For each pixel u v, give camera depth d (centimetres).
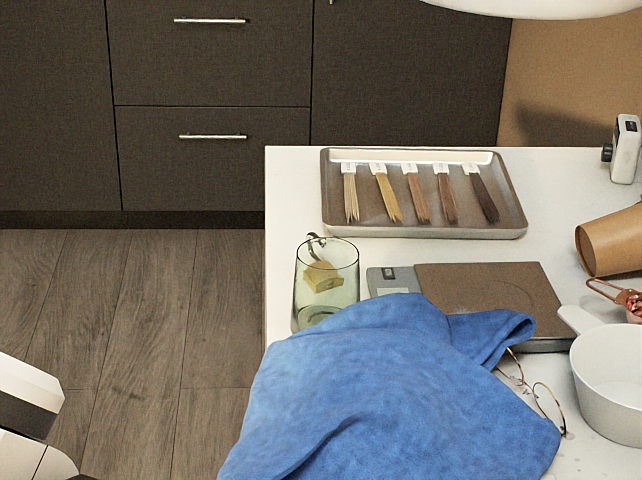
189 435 204.7
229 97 249.9
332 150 134.7
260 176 261.7
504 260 115.1
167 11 237.8
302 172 133.2
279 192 128.0
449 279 107.6
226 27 240.5
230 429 206.7
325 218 118.0
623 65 169.1
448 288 106.0
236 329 237.2
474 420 86.8
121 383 218.5
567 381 96.1
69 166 257.4
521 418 86.0
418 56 246.8
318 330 95.9
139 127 252.8
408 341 90.3
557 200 128.4
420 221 121.1
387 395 83.4
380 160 135.2
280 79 248.1
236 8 238.2
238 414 210.8
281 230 119.6
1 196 260.8
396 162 135.3
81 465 196.3
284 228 120.0
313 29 244.1
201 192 263.3
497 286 106.6
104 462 197.2
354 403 83.5
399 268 109.9
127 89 247.4
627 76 167.3
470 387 88.8
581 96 191.4
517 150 141.2
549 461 83.1
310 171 133.5
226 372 223.0
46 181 259.3
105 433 204.5
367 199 126.4
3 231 273.6
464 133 258.3
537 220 123.6
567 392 94.6
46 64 243.0
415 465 82.2
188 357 227.3
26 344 229.7
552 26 210.5
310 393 86.5
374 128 256.3
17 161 255.9
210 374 222.2
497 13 59.5
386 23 242.1
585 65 189.0
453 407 86.4
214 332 235.9
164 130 253.6
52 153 255.3
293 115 253.3
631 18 165.4
